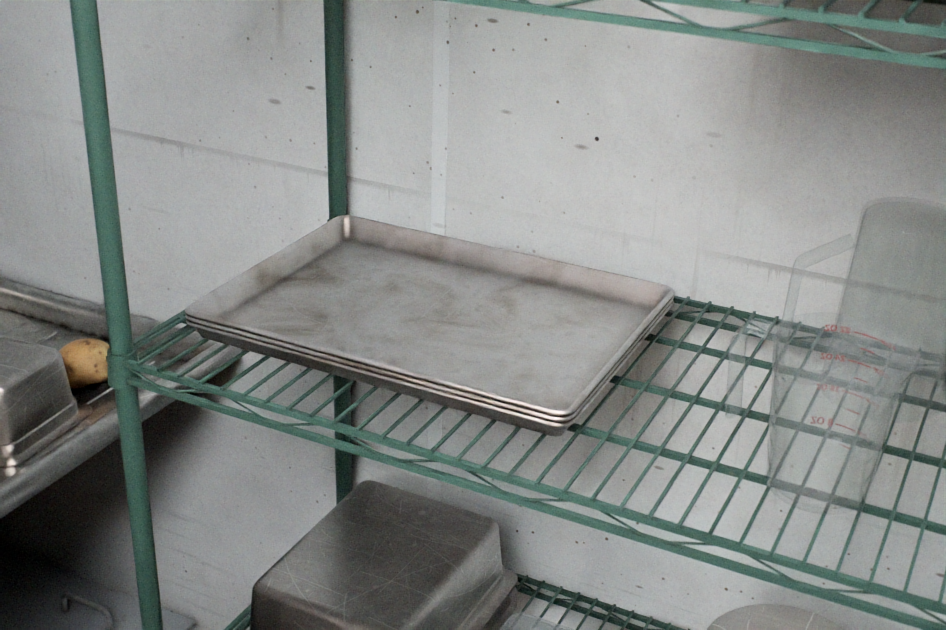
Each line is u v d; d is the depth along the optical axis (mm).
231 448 1969
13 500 1473
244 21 1636
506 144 1529
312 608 1461
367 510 1640
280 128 1678
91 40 1146
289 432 1219
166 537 2131
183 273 1867
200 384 1250
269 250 1772
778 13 847
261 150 1707
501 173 1548
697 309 1498
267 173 1718
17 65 1856
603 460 1648
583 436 1648
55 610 2139
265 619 1498
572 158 1495
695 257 1472
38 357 1642
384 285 1439
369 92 1590
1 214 2001
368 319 1357
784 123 1361
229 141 1727
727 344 1498
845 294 1405
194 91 1721
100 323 1906
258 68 1656
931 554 1483
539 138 1505
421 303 1398
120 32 1740
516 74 1486
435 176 1592
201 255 1836
